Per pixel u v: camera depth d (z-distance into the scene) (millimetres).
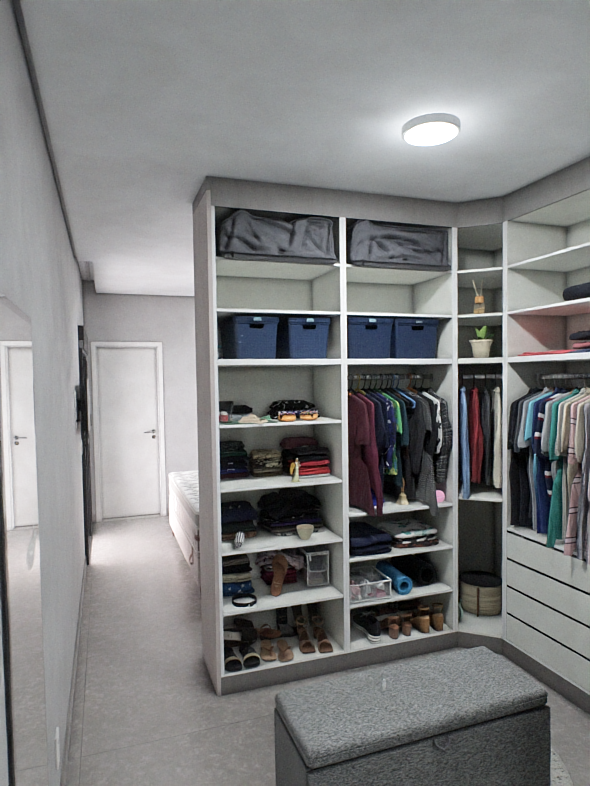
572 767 2331
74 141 2359
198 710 2781
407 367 3711
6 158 1352
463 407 3358
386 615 3597
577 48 1735
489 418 3283
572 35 1668
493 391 3402
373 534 3243
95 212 3360
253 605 2990
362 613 3419
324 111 2129
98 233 3840
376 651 3205
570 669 2799
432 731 1973
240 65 1806
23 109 1690
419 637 3299
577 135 2372
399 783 1937
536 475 2985
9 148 1402
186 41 1672
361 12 1551
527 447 3091
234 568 3154
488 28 1630
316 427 3452
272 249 2859
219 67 1816
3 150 1312
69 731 2545
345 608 3128
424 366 3597
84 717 2734
